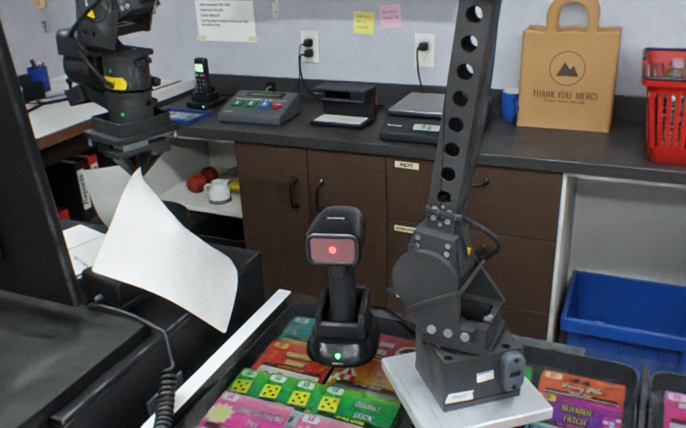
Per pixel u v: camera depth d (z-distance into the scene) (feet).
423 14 7.568
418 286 2.417
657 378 2.883
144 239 2.857
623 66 6.952
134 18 2.722
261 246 7.884
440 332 2.449
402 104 7.016
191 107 8.320
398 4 7.634
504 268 6.738
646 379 2.735
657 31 6.705
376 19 7.808
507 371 2.459
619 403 2.795
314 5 8.046
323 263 2.661
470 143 2.235
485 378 2.495
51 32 9.833
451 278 2.341
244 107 7.710
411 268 2.402
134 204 2.895
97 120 2.856
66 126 7.204
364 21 7.871
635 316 7.667
